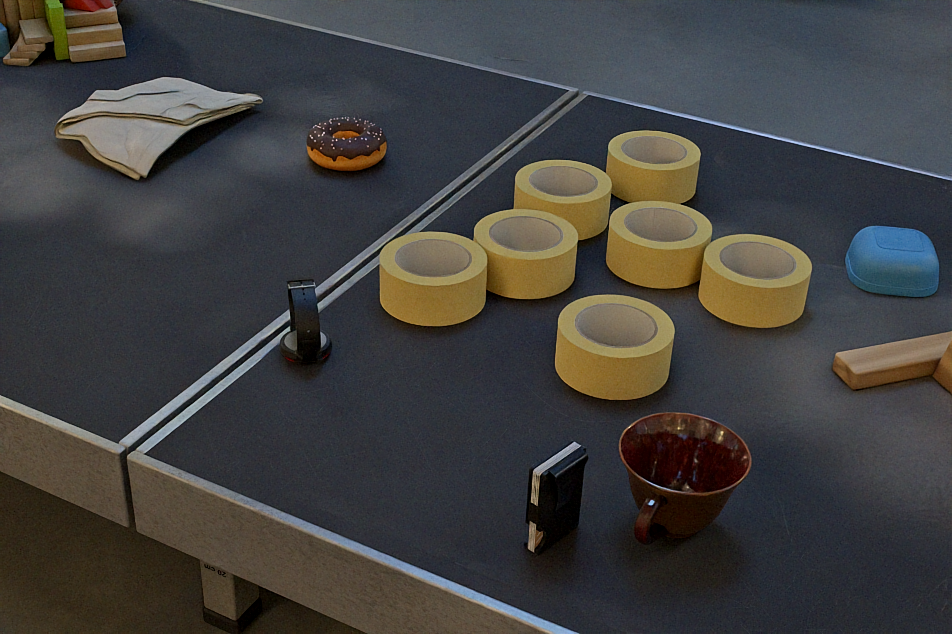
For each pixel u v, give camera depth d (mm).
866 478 1189
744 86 2545
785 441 1232
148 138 1661
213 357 1317
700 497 1047
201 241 1514
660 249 1431
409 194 1631
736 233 1573
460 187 1664
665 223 1520
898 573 1086
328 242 1522
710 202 1639
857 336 1389
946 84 2588
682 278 1456
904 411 1278
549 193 1535
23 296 1402
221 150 1718
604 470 1187
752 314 1388
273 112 1826
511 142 1768
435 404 1263
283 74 1942
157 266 1464
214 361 1311
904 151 2317
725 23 2842
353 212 1586
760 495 1164
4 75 1905
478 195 1634
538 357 1336
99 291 1415
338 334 1360
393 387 1284
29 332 1344
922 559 1101
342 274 1461
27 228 1526
